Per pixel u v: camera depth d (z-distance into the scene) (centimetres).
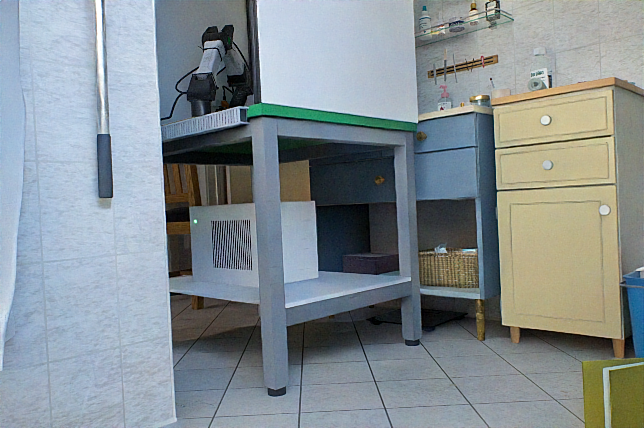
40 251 110.5
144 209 126.8
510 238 182.0
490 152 191.9
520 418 122.8
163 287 129.8
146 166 127.4
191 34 225.9
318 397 142.4
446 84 234.7
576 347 177.7
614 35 189.0
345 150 205.5
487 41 221.0
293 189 404.1
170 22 219.1
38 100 110.9
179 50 221.7
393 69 180.1
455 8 230.2
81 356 115.9
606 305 162.8
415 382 150.6
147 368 126.5
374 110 172.6
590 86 163.1
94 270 118.2
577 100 165.6
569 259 169.4
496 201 194.3
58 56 113.8
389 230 257.5
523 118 177.5
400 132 184.8
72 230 115.1
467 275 199.4
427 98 241.5
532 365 160.9
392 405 134.3
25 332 108.2
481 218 186.4
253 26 141.8
